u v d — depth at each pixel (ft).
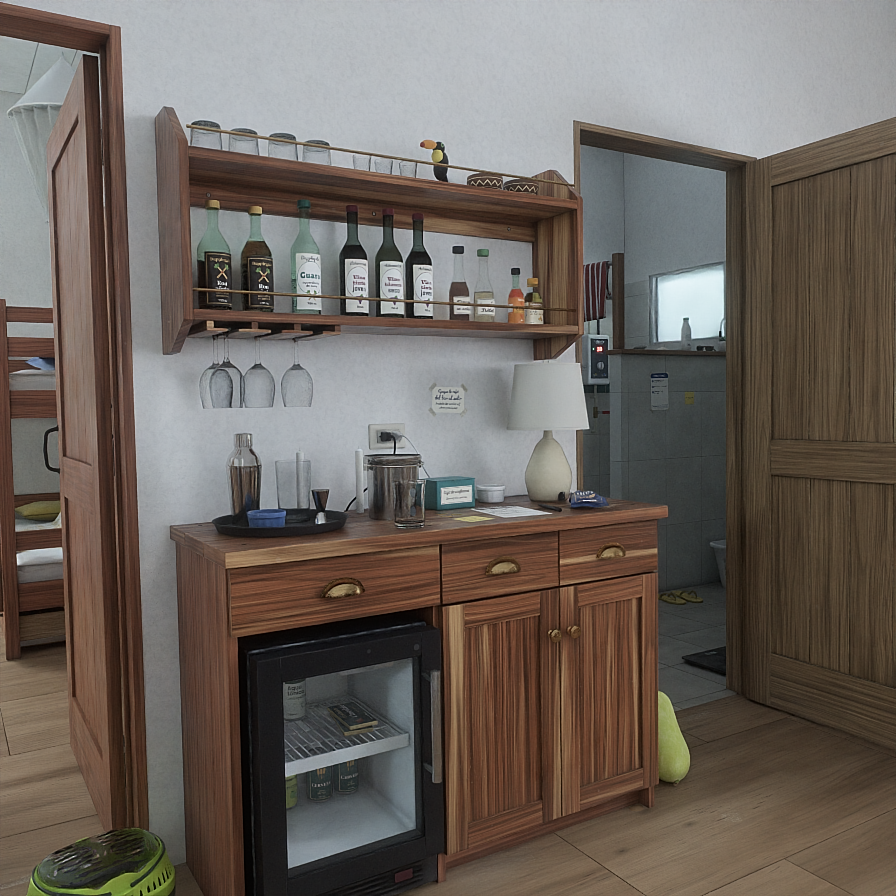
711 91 9.913
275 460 7.296
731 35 10.057
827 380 9.447
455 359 8.208
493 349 8.435
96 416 6.924
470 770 6.703
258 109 7.115
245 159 6.338
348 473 7.658
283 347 7.299
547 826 7.353
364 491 7.542
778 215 9.906
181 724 6.930
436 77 7.993
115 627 7.055
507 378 8.536
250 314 6.398
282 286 7.276
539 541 6.951
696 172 18.562
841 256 9.241
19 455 18.566
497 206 7.853
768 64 10.414
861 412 9.114
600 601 7.319
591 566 7.252
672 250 19.254
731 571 10.842
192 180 6.782
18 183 18.378
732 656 10.884
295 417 7.377
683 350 16.614
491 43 8.301
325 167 6.672
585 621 7.272
